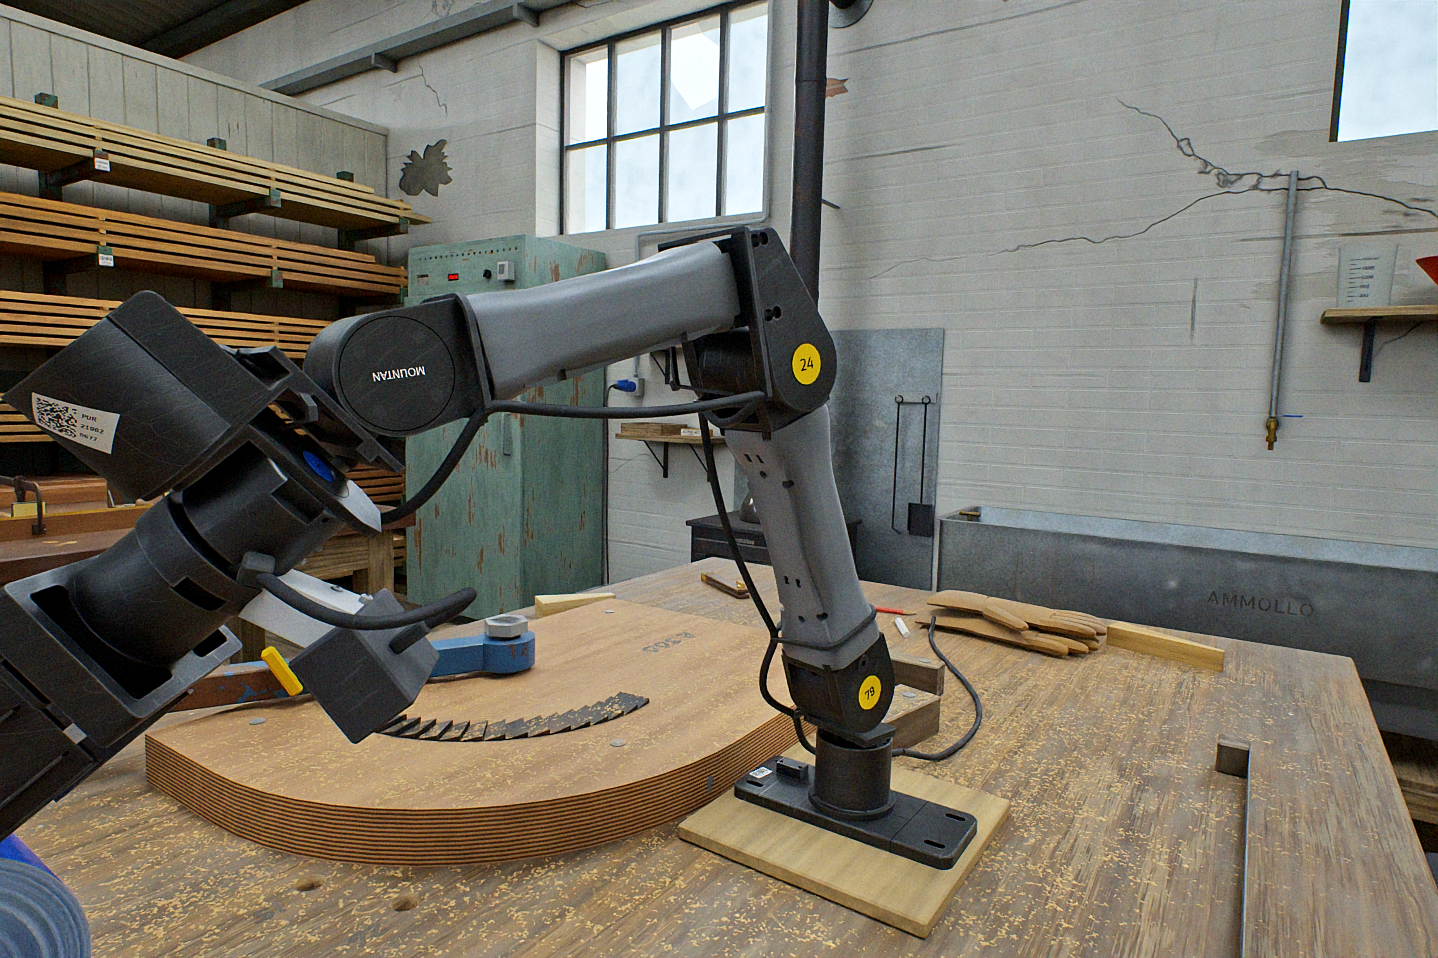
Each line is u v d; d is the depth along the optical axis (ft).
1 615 1.019
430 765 2.165
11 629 1.022
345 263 13.804
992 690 3.242
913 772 2.423
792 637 2.027
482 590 12.712
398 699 1.159
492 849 1.971
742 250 1.607
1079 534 8.030
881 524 10.981
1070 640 3.715
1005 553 8.477
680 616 3.677
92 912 1.754
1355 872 2.027
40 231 10.364
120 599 1.107
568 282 1.436
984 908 1.846
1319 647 7.047
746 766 2.425
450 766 2.162
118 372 1.002
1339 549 8.053
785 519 1.878
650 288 1.516
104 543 5.715
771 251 1.632
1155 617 7.738
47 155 10.718
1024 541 8.363
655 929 1.745
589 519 13.412
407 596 13.790
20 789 1.075
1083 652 3.667
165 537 1.109
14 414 10.351
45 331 10.480
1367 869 2.041
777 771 2.328
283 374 1.153
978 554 8.633
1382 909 1.879
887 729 2.116
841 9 10.838
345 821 1.949
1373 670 6.851
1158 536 8.929
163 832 2.072
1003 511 9.835
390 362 1.241
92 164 10.758
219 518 1.118
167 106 13.148
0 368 11.643
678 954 1.669
